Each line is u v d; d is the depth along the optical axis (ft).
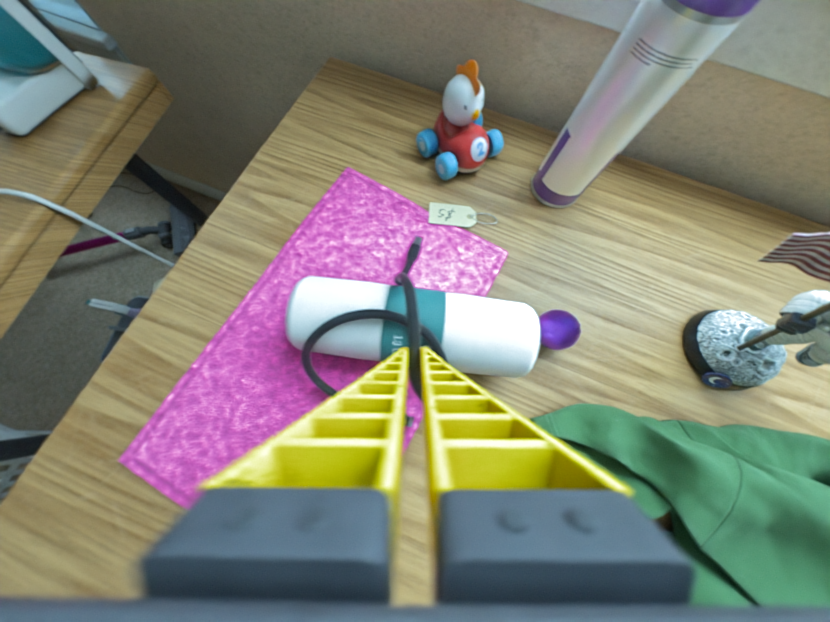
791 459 0.782
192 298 0.947
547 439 0.212
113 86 1.297
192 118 2.400
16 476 2.886
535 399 0.891
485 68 1.194
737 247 1.083
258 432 0.824
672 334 0.970
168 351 0.894
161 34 1.703
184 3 1.458
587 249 1.056
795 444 0.788
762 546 0.679
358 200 1.068
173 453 0.800
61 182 1.149
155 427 0.818
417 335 0.509
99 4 1.675
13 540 0.738
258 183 1.090
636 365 0.934
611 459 0.811
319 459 0.206
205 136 2.584
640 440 0.766
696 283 1.031
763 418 0.899
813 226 1.125
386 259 1.001
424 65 1.280
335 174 1.114
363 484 0.210
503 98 1.276
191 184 3.772
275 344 0.900
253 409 0.842
